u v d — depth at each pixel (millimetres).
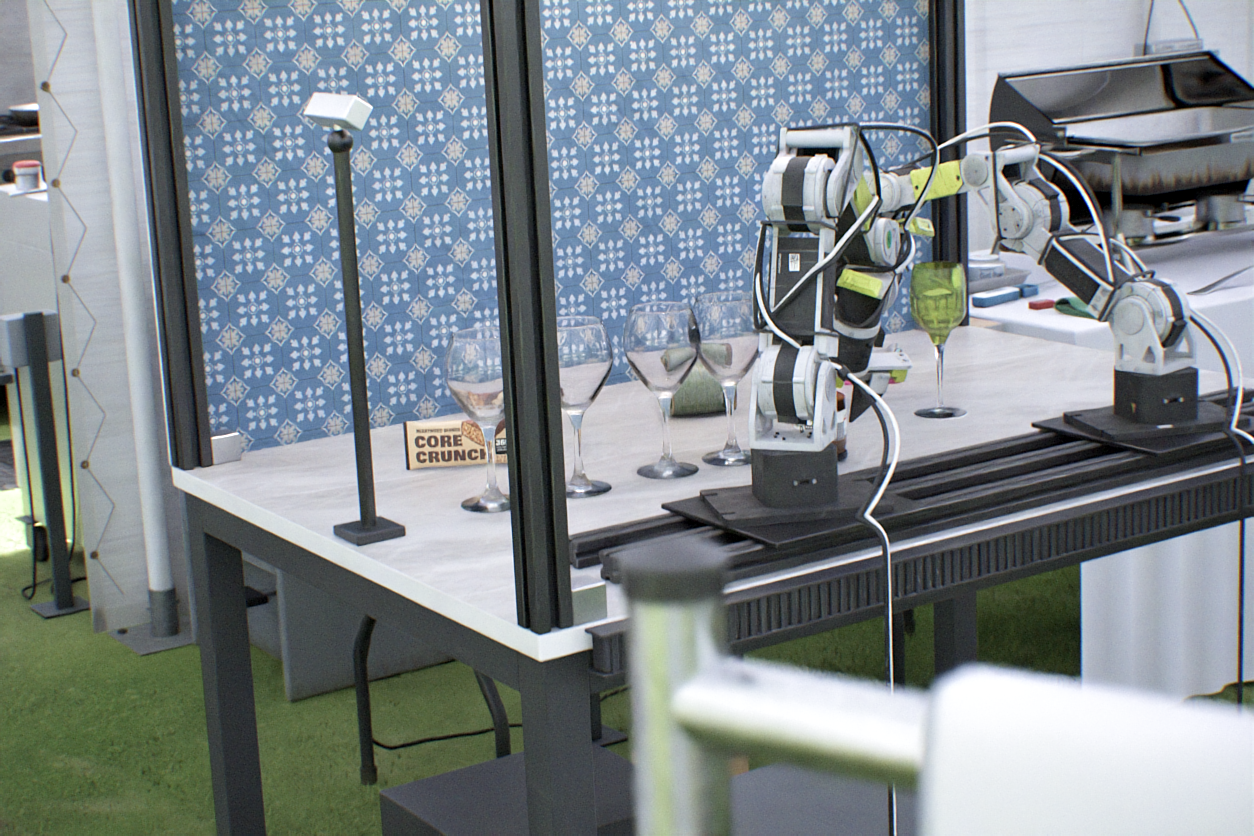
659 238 3203
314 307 2924
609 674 2132
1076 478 2491
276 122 2854
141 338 4757
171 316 2776
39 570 5475
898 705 568
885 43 3370
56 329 5035
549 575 2124
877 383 2647
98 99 4695
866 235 2503
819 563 2302
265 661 4722
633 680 608
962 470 2519
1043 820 535
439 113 2979
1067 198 4513
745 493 2409
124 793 4042
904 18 3382
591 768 2189
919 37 3404
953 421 2882
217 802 2937
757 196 3286
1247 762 506
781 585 2245
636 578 597
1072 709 534
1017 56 6099
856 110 3360
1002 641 4620
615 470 2719
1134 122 4608
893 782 567
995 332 3439
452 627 2287
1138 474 2544
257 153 2846
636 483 2653
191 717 4397
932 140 2471
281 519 2584
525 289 2048
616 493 2613
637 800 618
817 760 578
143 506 4844
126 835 3855
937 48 3407
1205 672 4206
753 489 2398
